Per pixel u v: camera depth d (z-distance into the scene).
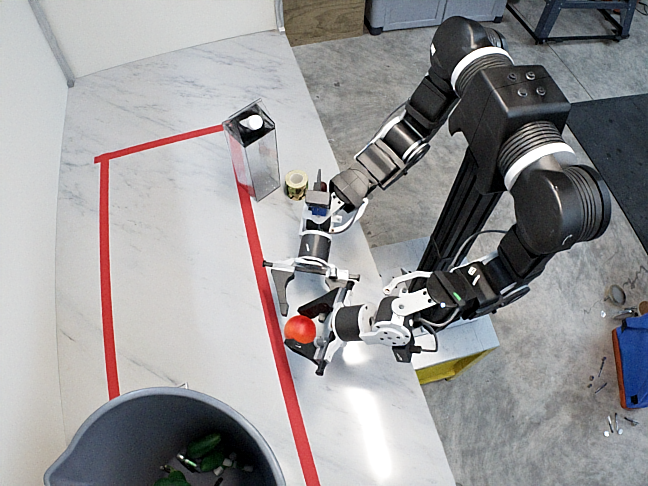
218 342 0.856
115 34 1.170
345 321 0.673
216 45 1.301
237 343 0.856
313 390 0.813
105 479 0.569
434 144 2.102
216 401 0.541
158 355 0.839
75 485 0.509
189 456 0.705
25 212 0.832
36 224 0.875
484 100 0.567
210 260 0.943
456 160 2.056
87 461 0.529
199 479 0.721
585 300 1.709
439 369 1.435
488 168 0.598
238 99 1.180
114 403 0.533
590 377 1.539
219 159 1.077
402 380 0.823
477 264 0.691
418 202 1.937
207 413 0.602
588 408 1.489
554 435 1.446
